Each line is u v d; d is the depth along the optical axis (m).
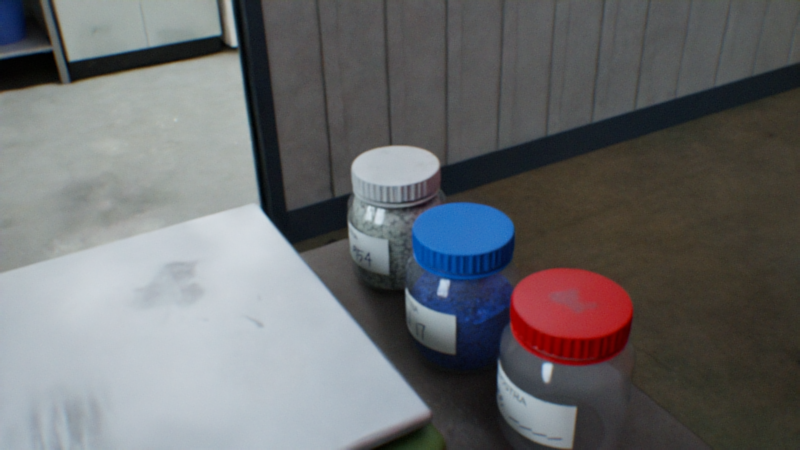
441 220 0.583
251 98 2.132
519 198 2.551
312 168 2.291
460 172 2.559
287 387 0.456
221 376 0.465
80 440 0.426
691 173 2.661
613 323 0.474
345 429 0.426
